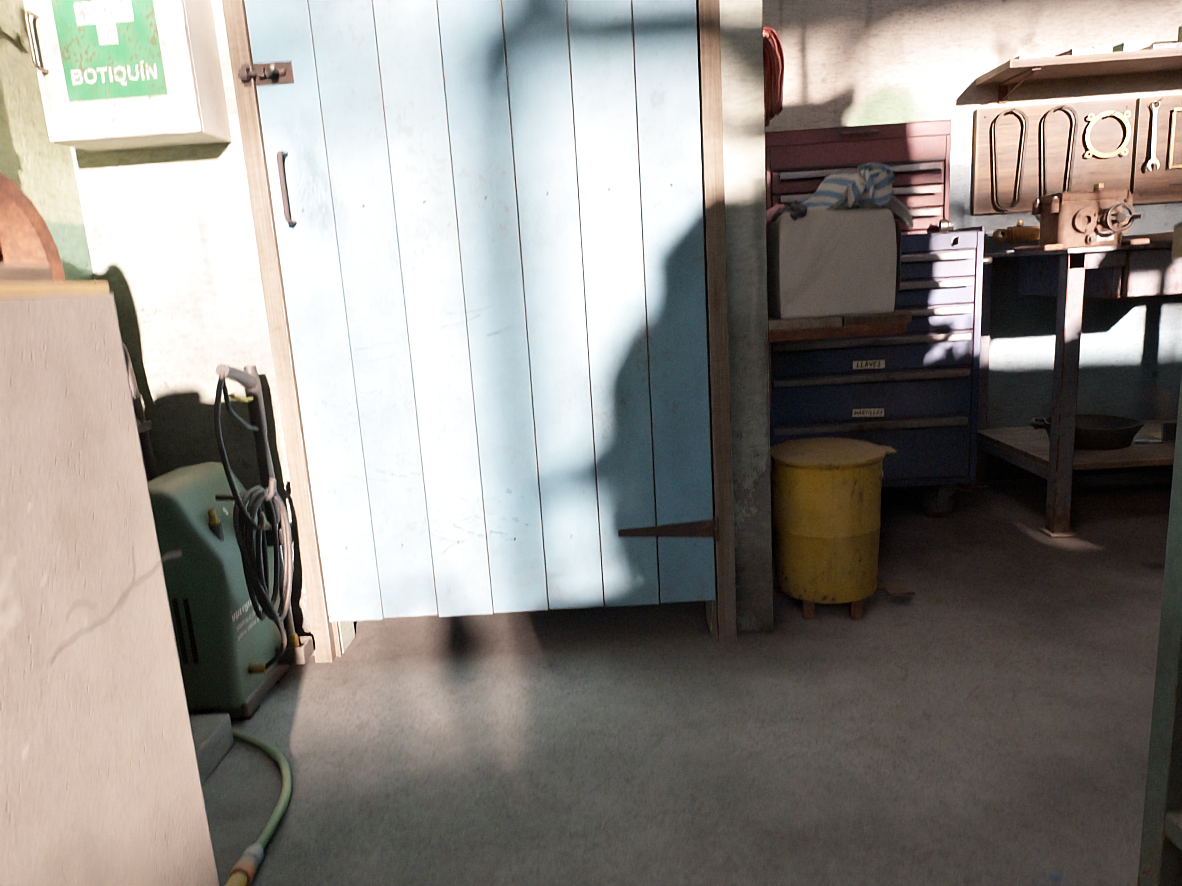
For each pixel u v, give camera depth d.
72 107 1.614
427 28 1.660
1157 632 1.838
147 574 0.898
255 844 1.280
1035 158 2.879
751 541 1.912
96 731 0.797
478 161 1.712
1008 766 1.394
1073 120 2.851
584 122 1.691
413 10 1.654
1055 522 2.494
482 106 1.689
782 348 2.551
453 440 1.836
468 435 1.833
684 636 1.971
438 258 1.754
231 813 1.402
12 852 0.681
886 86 2.861
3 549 0.690
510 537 1.881
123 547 0.857
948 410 2.610
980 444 2.973
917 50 2.835
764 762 1.449
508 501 1.863
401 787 1.445
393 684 1.825
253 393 1.723
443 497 1.864
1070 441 2.441
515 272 1.757
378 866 1.250
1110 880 1.130
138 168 1.768
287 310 1.784
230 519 1.721
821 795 1.350
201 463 1.823
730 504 1.853
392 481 1.859
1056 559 2.307
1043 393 3.071
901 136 2.555
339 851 1.289
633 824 1.308
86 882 0.770
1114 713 1.531
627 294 1.761
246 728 1.678
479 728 1.621
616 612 2.138
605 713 1.646
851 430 2.600
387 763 1.521
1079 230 2.424
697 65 1.664
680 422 1.817
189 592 1.620
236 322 1.832
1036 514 2.709
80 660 0.779
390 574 1.906
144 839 0.864
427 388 1.813
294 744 1.606
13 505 0.704
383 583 1.911
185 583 1.616
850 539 1.934
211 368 1.855
